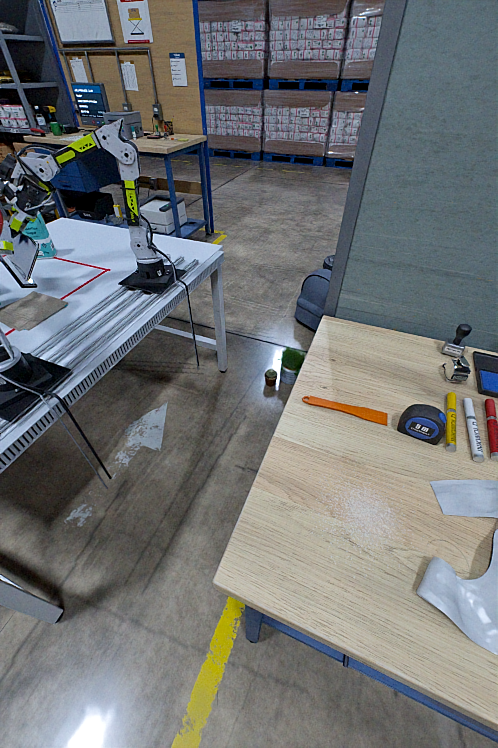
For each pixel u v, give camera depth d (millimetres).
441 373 725
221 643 1072
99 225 1666
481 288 727
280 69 5407
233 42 5404
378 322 879
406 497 518
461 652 381
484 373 705
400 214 693
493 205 623
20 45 3136
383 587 429
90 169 3165
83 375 867
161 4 2536
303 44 5111
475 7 481
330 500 514
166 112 3035
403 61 545
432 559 436
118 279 1247
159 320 1121
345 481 538
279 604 415
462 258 702
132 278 1168
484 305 748
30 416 766
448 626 399
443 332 828
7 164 893
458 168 607
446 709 825
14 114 3188
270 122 5955
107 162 3328
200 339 1902
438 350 783
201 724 940
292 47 5189
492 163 585
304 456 572
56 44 2987
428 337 852
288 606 414
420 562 450
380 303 841
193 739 919
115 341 973
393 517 495
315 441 595
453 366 682
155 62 2806
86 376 865
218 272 1533
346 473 548
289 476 544
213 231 3660
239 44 5380
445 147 595
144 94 3006
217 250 1442
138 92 3015
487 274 704
